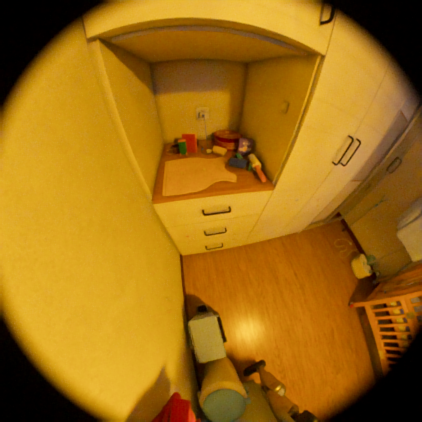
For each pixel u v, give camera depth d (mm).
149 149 518
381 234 871
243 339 759
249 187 573
